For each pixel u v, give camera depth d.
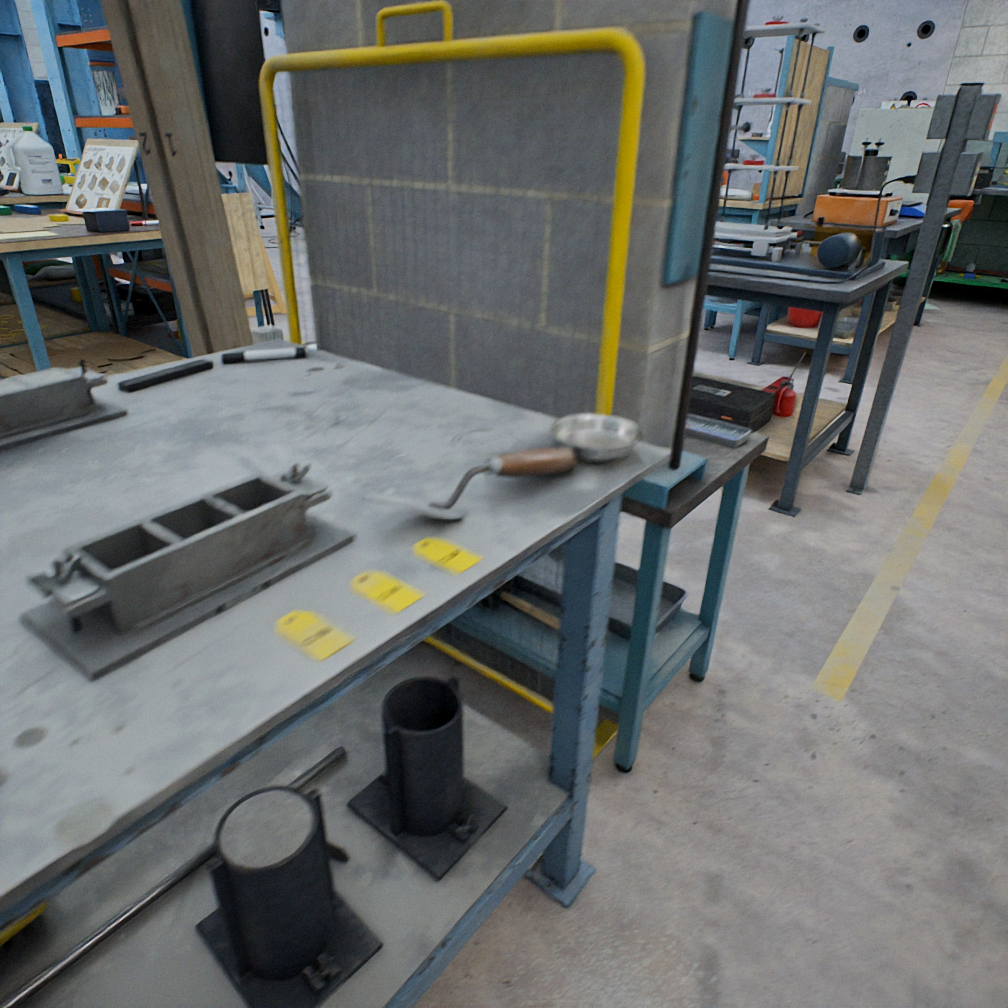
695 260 1.031
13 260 2.400
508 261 1.075
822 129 4.294
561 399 1.165
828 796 1.375
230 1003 0.815
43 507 0.704
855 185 3.515
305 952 0.825
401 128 1.178
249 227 3.356
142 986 0.829
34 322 2.505
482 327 1.154
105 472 0.778
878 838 1.293
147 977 0.838
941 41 5.709
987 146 5.757
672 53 0.871
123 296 4.155
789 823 1.318
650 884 1.205
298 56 1.188
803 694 1.629
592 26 0.921
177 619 0.533
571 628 0.954
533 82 1.000
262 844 0.766
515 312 1.162
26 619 0.531
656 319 1.018
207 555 0.554
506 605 1.631
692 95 0.883
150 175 1.431
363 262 1.349
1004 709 1.597
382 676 1.313
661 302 1.014
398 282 1.309
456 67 1.071
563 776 1.078
